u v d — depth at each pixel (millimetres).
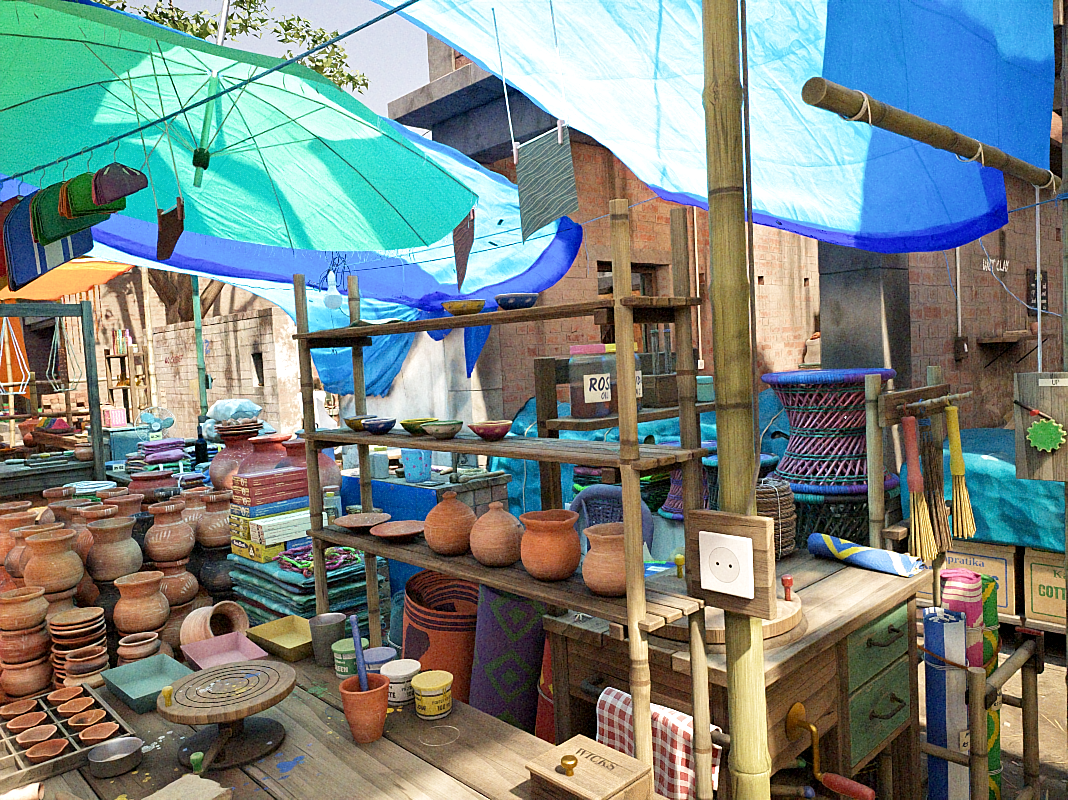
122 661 2676
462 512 1465
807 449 2231
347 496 3877
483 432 1375
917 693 1891
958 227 2101
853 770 1657
